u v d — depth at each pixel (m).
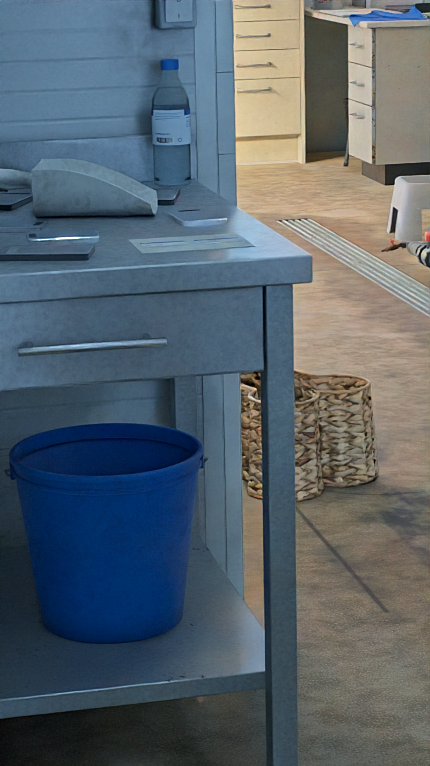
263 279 2.595
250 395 4.352
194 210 2.932
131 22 3.232
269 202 8.484
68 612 2.921
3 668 2.842
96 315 2.581
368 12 9.179
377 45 8.719
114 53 3.238
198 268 2.571
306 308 6.322
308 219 8.036
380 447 4.734
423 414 5.021
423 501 4.311
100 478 2.816
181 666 2.835
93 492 2.825
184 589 2.997
